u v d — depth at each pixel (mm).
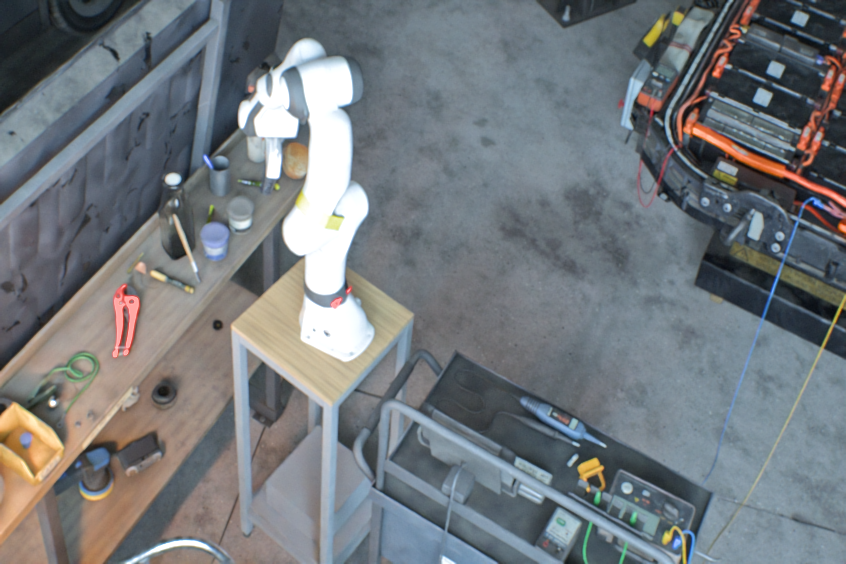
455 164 5081
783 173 3806
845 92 4137
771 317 4487
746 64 4193
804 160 3939
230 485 3889
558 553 2765
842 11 4490
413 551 2968
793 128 3973
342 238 2992
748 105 4031
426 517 2848
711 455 4164
